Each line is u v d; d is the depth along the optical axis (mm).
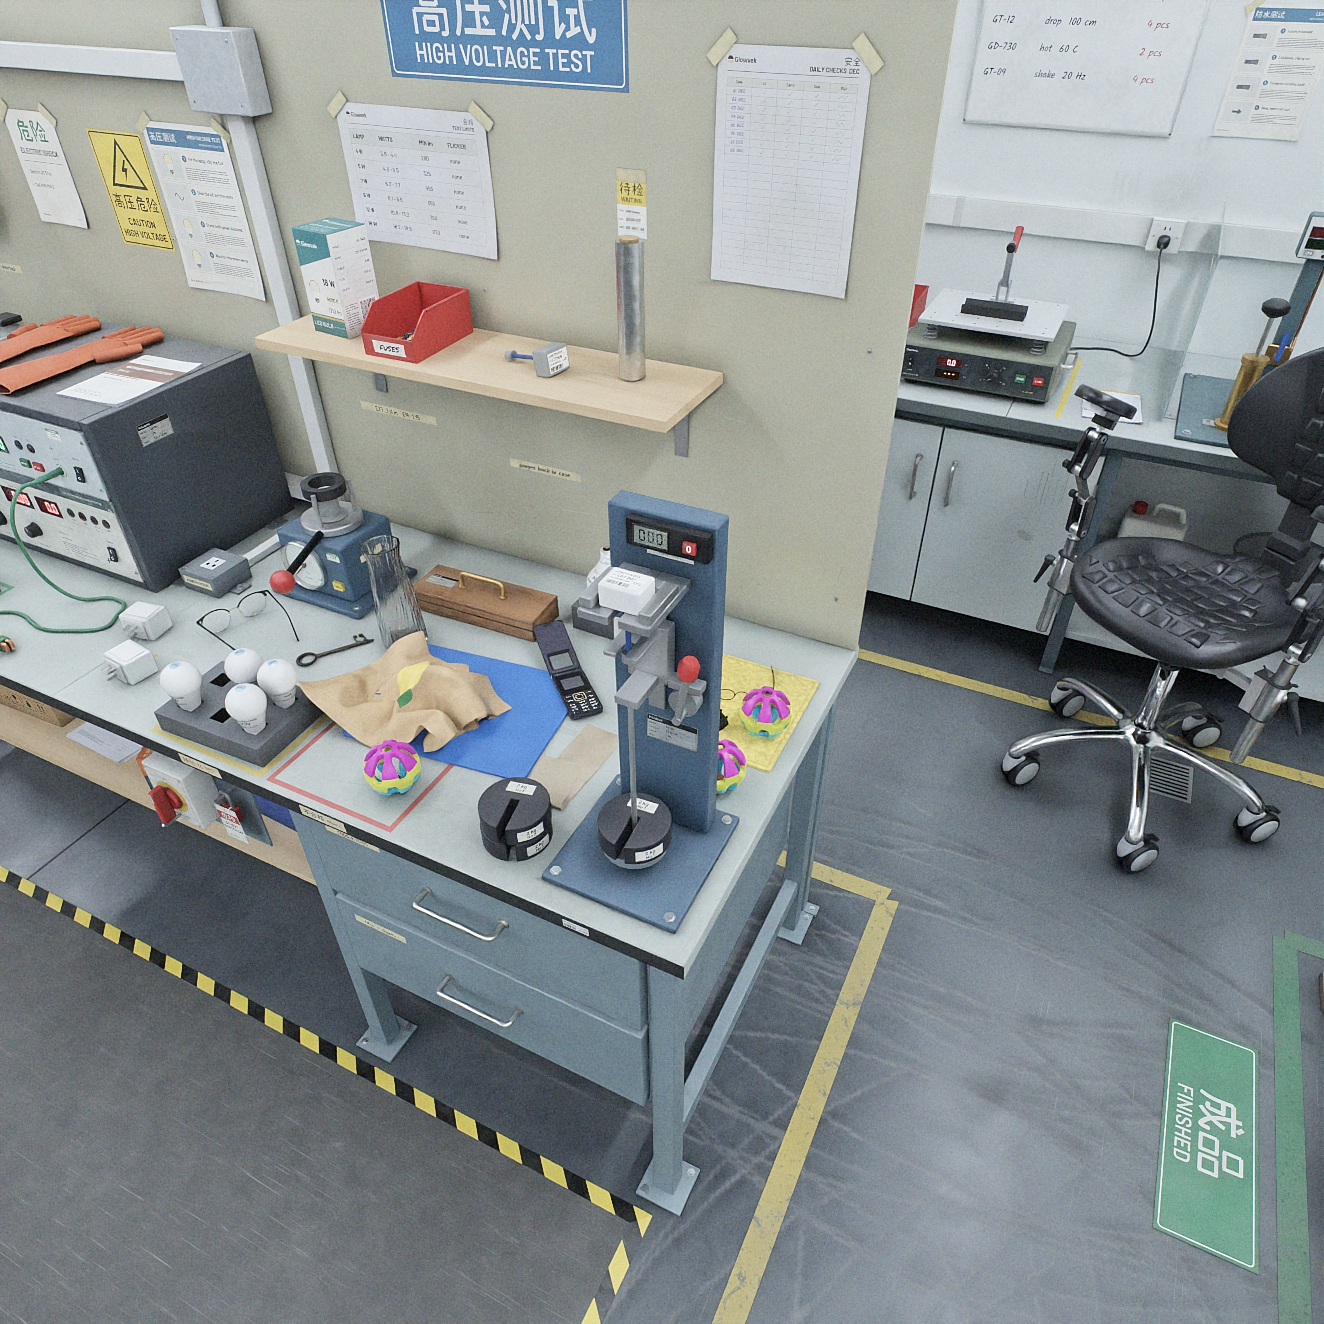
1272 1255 1643
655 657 1137
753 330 1433
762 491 1589
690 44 1246
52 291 2131
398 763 1471
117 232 1929
